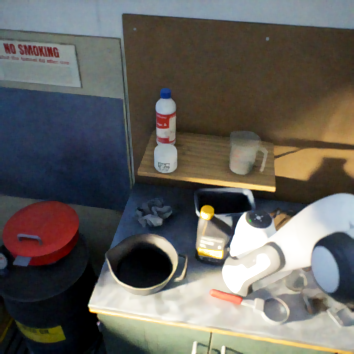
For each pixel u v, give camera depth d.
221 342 1.221
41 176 1.691
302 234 0.699
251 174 1.216
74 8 1.183
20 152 1.615
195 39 1.163
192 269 1.279
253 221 0.941
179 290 1.217
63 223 1.431
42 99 1.415
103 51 1.249
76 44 1.249
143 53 1.221
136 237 1.297
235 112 1.306
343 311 1.169
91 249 1.997
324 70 1.158
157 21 1.146
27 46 1.279
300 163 1.400
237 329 1.121
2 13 1.234
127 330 1.277
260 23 1.110
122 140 1.479
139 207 1.464
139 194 1.553
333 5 1.055
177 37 1.168
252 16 1.110
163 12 1.145
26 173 1.695
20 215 1.460
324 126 1.283
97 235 1.909
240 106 1.287
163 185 1.592
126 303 1.180
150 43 1.195
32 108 1.451
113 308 1.167
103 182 1.650
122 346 1.367
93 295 1.200
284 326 1.129
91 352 1.821
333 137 1.305
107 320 1.254
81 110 1.418
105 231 1.876
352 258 0.524
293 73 1.181
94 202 1.746
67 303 1.501
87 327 1.700
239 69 1.202
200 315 1.153
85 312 1.641
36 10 1.208
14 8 1.216
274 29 1.104
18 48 1.289
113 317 1.233
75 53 1.266
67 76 1.329
